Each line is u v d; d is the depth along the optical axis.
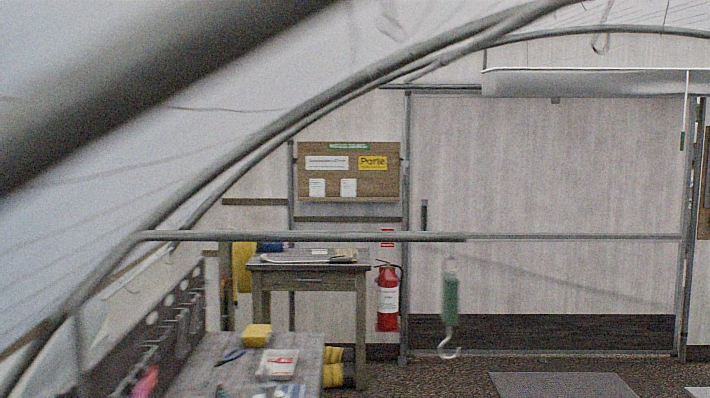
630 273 4.625
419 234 1.454
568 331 4.683
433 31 2.079
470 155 4.498
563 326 4.677
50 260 1.532
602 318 4.669
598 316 4.667
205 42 0.380
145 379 2.048
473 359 4.678
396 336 4.639
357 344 4.107
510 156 4.500
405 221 4.404
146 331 2.057
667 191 4.539
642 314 4.666
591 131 4.476
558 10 1.075
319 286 4.056
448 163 4.506
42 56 0.395
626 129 4.475
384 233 1.455
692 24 4.181
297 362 2.558
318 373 2.453
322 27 0.814
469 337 4.687
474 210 4.555
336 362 4.419
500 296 4.646
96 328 3.936
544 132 4.476
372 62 2.379
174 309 2.377
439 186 4.529
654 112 4.459
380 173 4.403
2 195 0.404
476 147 4.490
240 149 2.384
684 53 4.354
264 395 1.421
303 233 1.453
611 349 4.704
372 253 4.548
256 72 0.874
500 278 4.627
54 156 0.398
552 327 4.678
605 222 4.570
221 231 1.457
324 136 4.428
